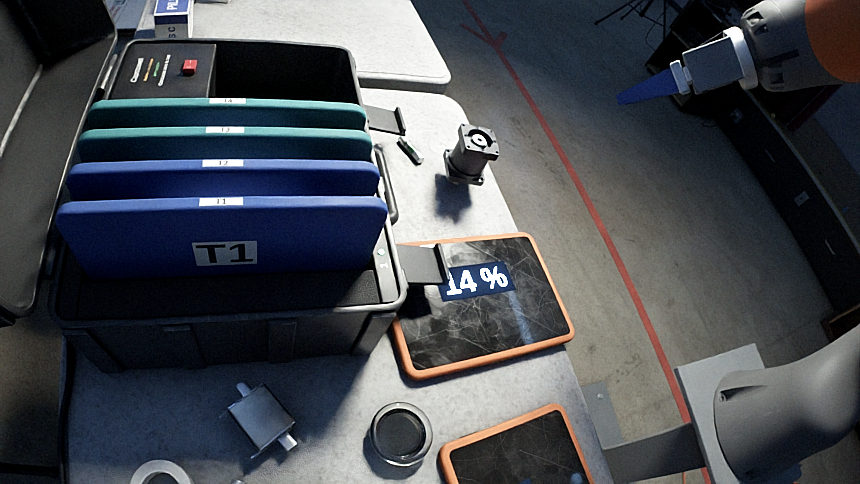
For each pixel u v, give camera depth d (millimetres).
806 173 2586
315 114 361
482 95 2152
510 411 485
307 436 404
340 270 389
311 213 306
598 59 3004
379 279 388
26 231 292
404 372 467
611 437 1318
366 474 401
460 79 2173
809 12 281
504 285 563
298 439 399
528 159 1977
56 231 301
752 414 608
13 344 896
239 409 370
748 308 1989
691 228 2171
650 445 873
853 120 3504
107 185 271
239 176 304
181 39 480
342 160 334
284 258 349
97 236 263
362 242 356
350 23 823
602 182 2085
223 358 394
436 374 471
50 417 851
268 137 326
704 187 2500
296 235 325
